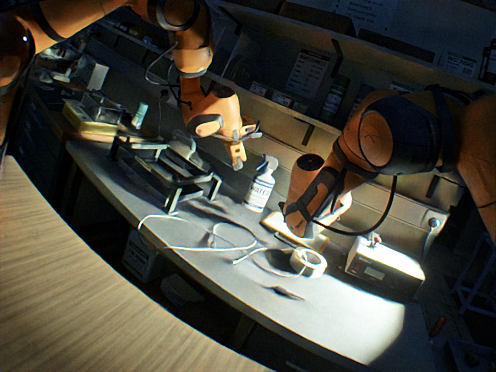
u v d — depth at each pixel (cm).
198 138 128.1
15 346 14.4
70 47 158.1
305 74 119.4
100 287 32.4
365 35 101.6
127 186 72.2
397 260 75.4
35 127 94.2
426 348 43.0
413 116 28.0
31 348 15.6
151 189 75.9
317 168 63.0
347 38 93.0
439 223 83.3
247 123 87.0
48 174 82.7
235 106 78.3
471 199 372.8
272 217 96.4
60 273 29.9
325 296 58.5
